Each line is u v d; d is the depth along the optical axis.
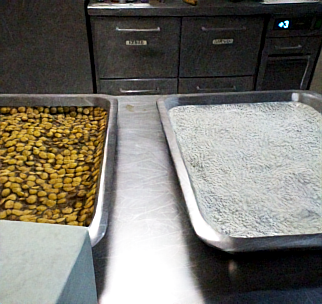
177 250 0.309
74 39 1.721
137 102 0.602
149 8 1.697
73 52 1.755
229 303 0.266
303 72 1.999
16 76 1.793
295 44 1.898
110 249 0.309
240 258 0.303
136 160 0.438
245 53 1.888
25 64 1.764
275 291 0.276
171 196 0.375
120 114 0.558
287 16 1.812
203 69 1.910
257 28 1.822
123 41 1.780
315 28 1.860
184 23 1.764
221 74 1.938
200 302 0.266
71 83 1.842
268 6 1.758
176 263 0.296
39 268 0.144
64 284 0.138
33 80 1.813
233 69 1.930
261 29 1.827
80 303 0.161
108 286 0.276
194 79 1.936
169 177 0.406
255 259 0.303
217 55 1.876
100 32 1.744
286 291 0.277
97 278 0.282
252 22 1.802
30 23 1.663
